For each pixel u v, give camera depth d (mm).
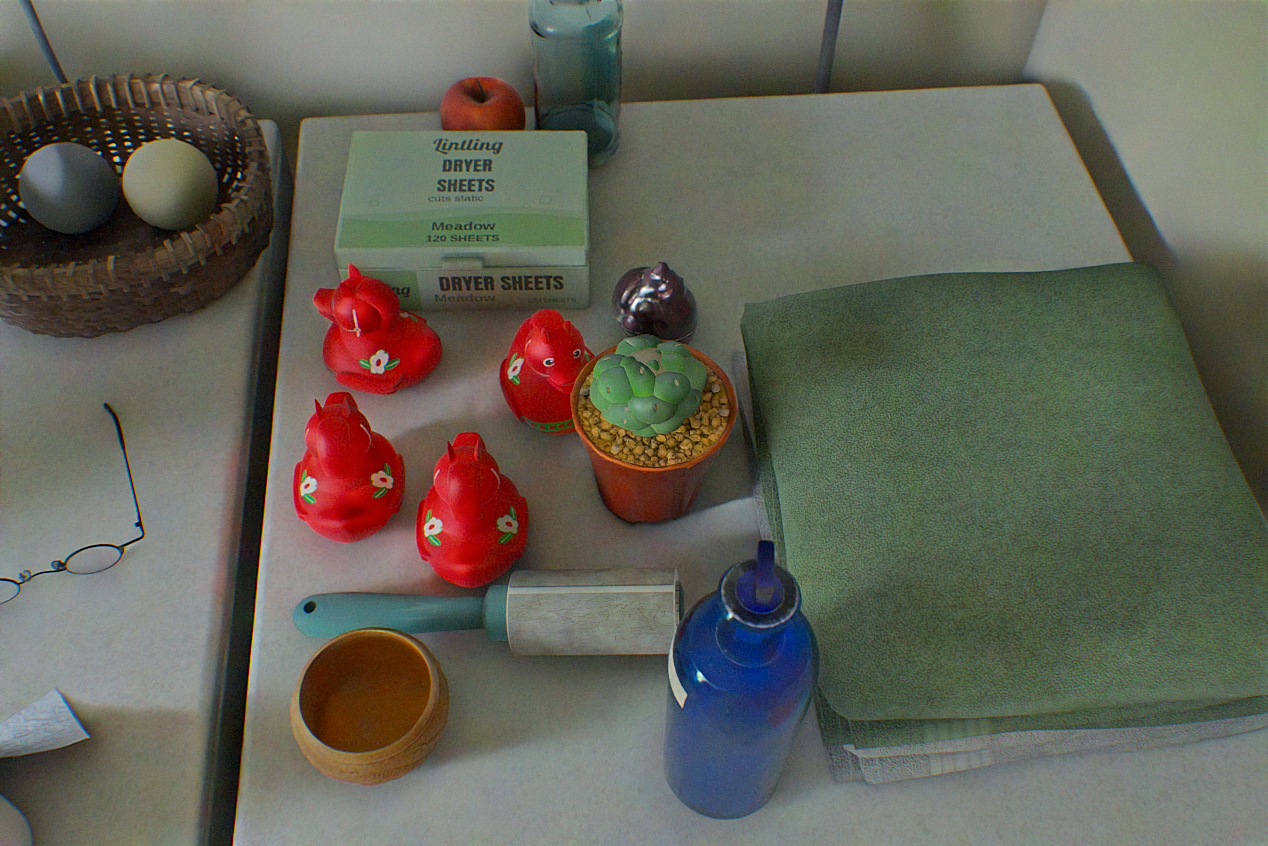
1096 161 1102
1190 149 948
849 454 726
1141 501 709
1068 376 764
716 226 969
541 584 702
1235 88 884
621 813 674
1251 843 675
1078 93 1128
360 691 705
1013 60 1230
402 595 724
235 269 882
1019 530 698
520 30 1134
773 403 760
